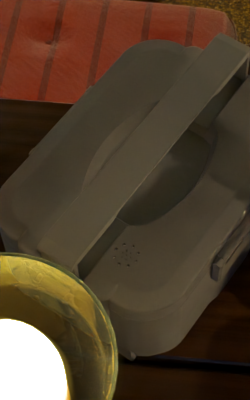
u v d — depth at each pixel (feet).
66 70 3.915
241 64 2.337
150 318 2.116
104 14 4.083
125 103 2.375
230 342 2.426
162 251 2.147
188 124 2.219
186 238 2.164
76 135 2.325
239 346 2.420
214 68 2.305
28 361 1.766
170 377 2.378
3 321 1.772
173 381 2.372
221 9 6.340
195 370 2.387
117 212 2.103
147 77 2.418
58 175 2.263
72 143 2.312
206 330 2.445
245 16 6.302
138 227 2.182
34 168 2.276
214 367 2.417
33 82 3.884
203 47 3.977
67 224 2.078
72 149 2.303
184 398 2.348
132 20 4.061
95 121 2.347
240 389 2.358
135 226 2.184
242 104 2.366
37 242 2.168
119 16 4.075
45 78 3.894
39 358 1.767
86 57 3.951
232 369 2.416
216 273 2.214
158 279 2.110
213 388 2.361
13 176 2.275
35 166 2.280
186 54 2.456
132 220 2.247
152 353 2.317
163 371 2.387
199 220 2.189
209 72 2.299
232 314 2.468
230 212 2.204
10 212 2.212
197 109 2.240
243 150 2.292
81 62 3.937
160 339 2.247
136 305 2.085
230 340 2.429
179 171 2.319
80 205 2.104
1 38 4.022
